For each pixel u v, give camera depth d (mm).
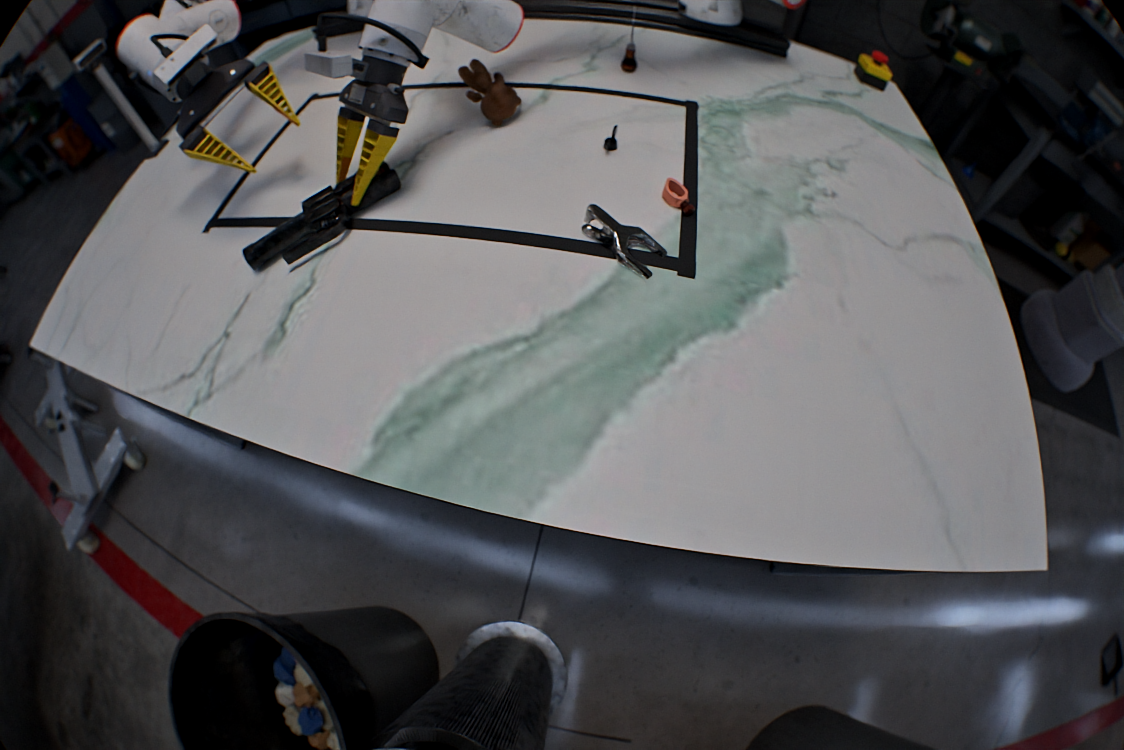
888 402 387
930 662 923
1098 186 829
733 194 498
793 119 584
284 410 390
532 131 549
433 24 374
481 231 471
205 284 463
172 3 299
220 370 409
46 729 634
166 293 463
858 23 1273
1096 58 596
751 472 363
